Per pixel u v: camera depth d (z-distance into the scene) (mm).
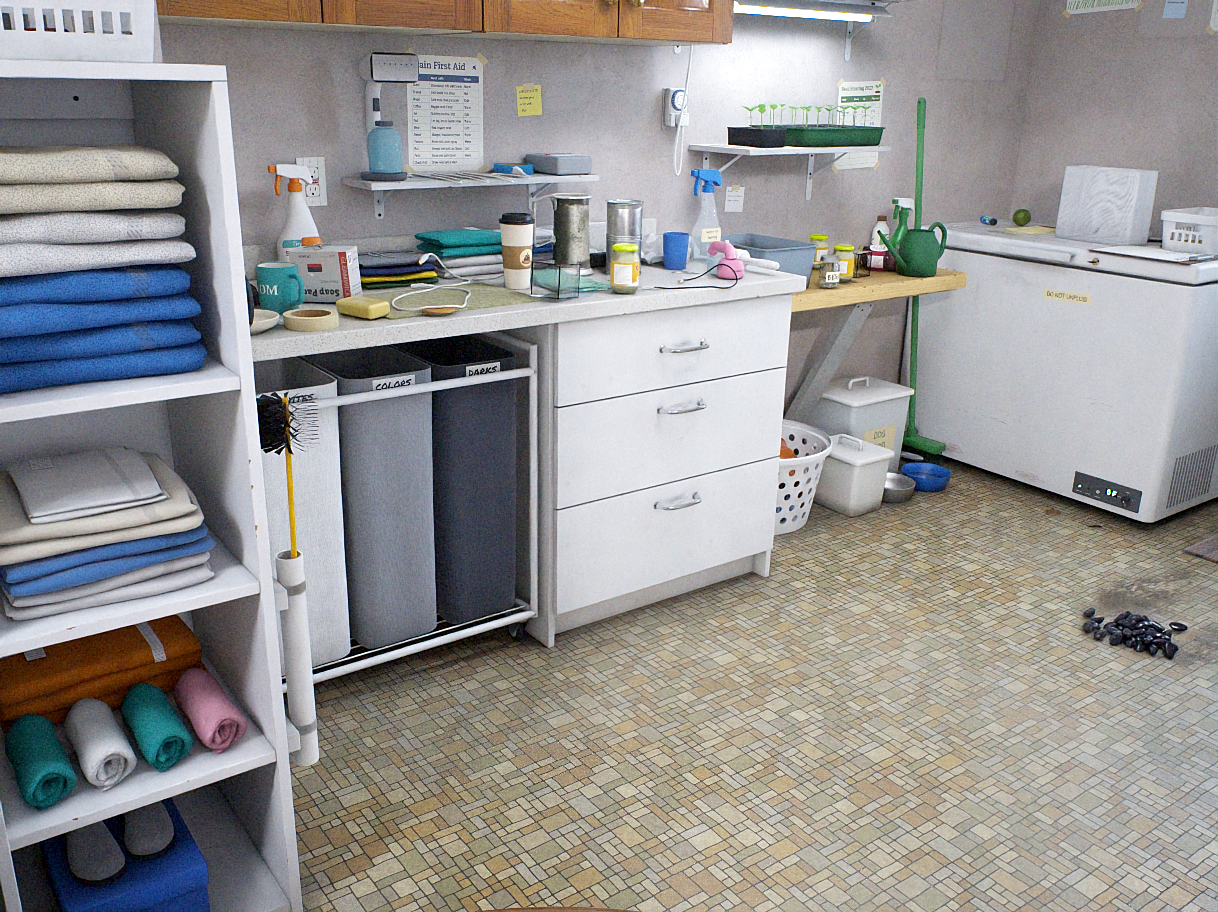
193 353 1484
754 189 3449
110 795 1568
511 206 2950
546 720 2366
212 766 1638
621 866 1929
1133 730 2373
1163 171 3760
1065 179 3646
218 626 1836
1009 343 3704
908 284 3405
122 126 1693
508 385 2442
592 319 2442
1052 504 3664
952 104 3890
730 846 1985
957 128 3943
